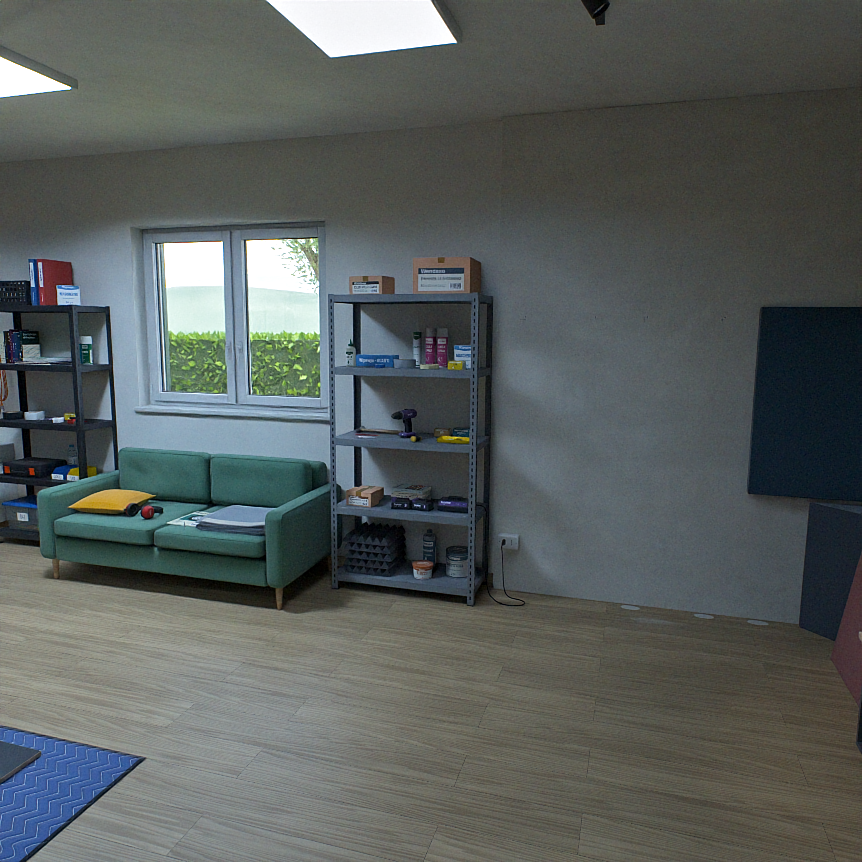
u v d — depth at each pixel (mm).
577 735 2705
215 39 2864
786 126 3459
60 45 2935
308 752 2584
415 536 4442
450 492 4332
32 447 5286
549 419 4007
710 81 3304
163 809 2272
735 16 2623
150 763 2512
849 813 2276
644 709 2895
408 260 4211
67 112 3846
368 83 3362
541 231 3879
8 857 2056
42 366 4721
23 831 2163
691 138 3593
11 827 2180
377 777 2442
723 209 3593
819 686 3093
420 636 3571
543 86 3386
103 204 4805
